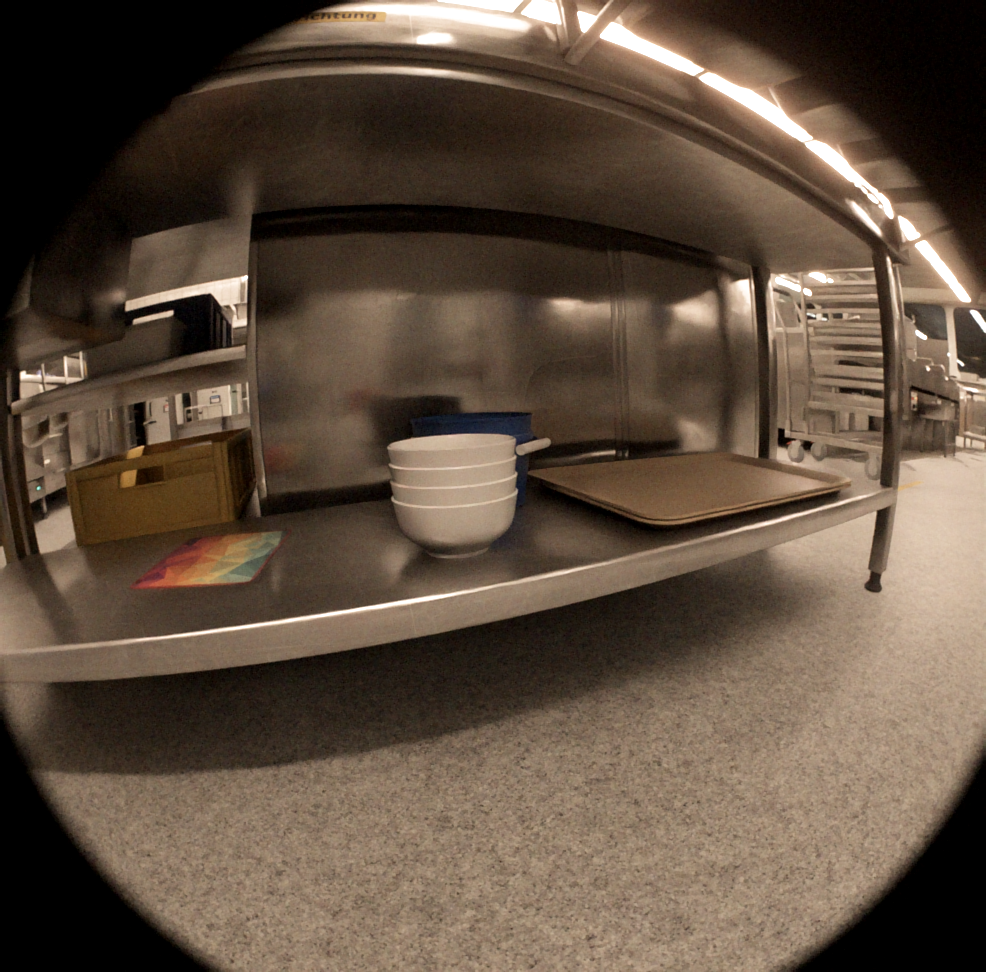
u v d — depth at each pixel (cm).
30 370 204.5
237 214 57.5
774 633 76.1
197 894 28.1
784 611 83.5
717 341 107.2
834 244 69.3
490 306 84.6
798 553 112.9
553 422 94.8
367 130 41.3
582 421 97.2
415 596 42.6
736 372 111.8
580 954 26.7
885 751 41.3
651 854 37.1
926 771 34.6
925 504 153.6
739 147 45.1
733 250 90.1
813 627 75.7
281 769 49.7
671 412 105.7
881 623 71.8
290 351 73.0
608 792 46.8
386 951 26.9
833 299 200.5
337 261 72.0
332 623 39.6
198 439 127.6
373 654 78.5
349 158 48.1
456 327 83.2
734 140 43.5
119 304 49.3
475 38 28.9
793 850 32.6
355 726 59.5
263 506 77.0
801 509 64.7
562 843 40.1
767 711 56.0
